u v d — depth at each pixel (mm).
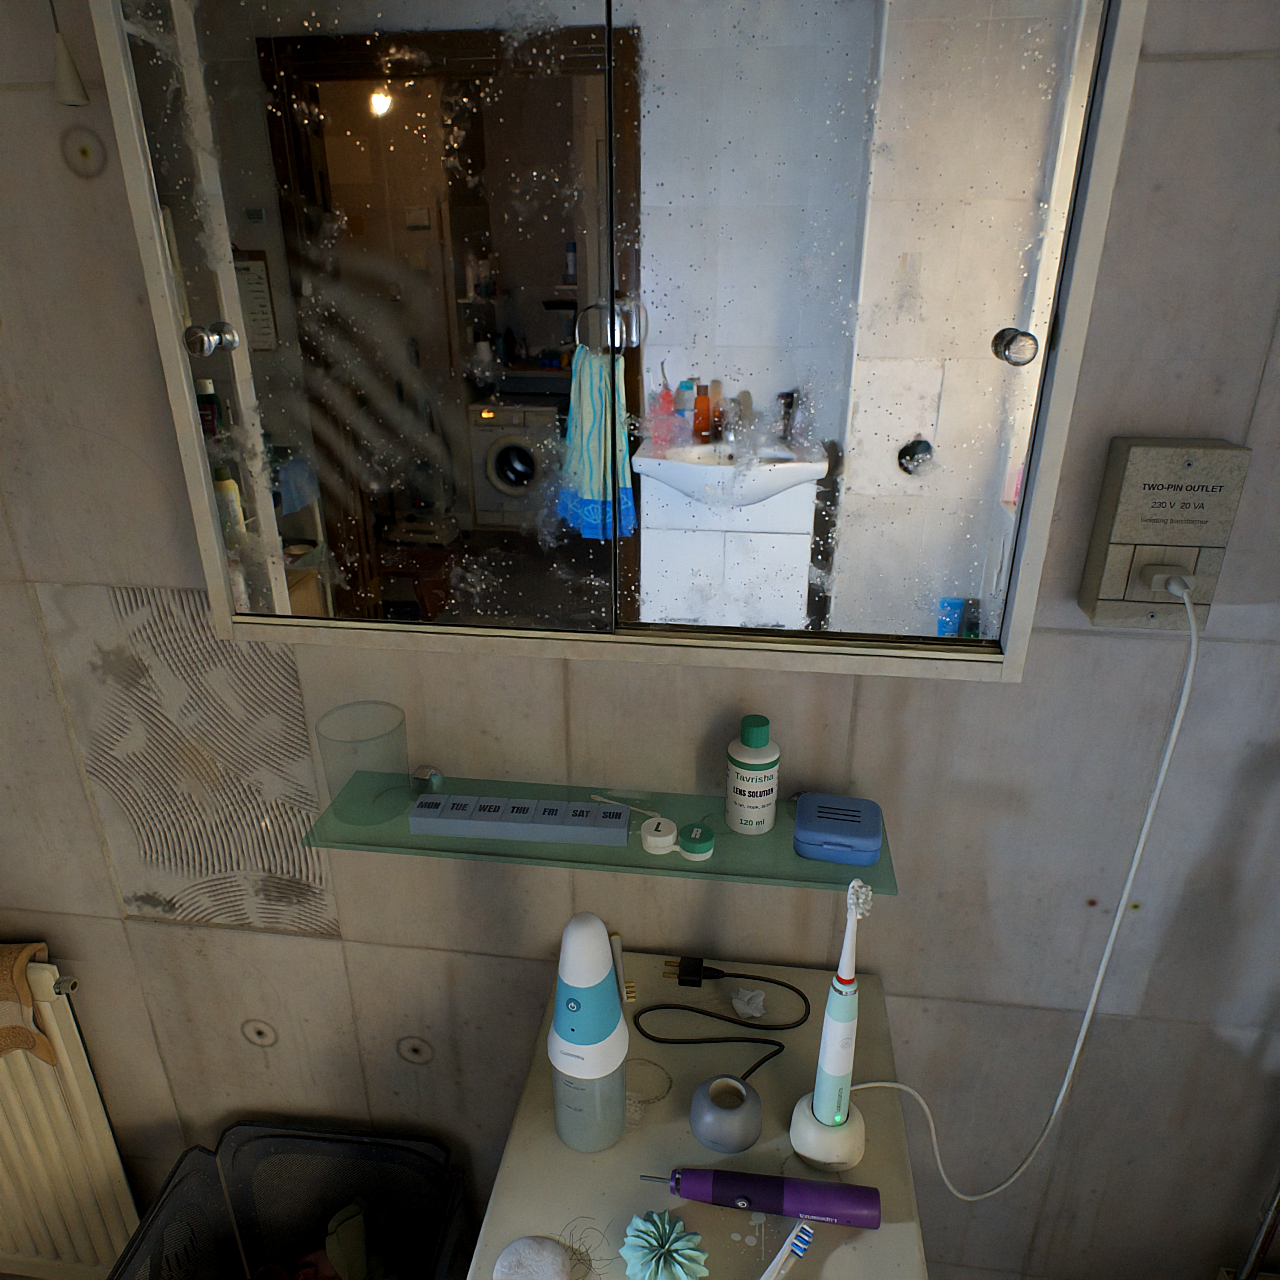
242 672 921
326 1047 1112
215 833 1011
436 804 827
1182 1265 1066
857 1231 690
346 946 1041
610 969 704
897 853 894
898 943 937
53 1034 1081
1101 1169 1023
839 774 867
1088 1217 1056
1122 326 683
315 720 923
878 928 933
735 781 804
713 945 970
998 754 837
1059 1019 948
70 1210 1218
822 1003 899
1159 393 698
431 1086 1115
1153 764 820
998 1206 1068
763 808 809
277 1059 1133
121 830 1030
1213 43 608
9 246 771
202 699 941
